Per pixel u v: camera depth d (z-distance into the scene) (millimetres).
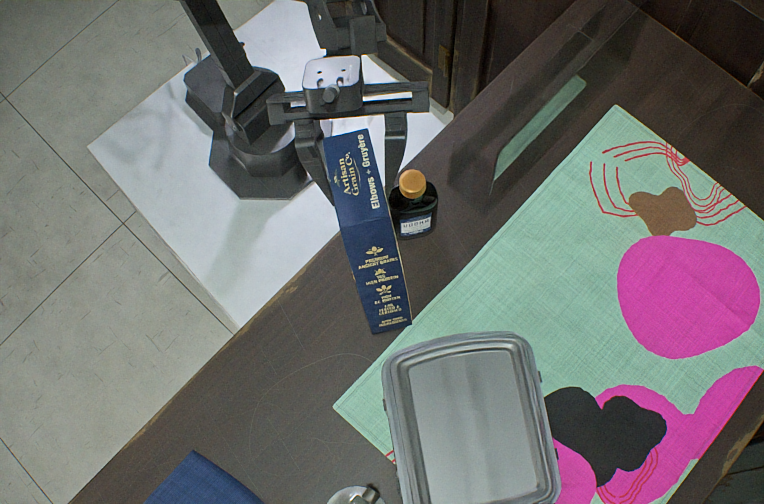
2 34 2147
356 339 984
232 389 966
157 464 935
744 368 949
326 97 578
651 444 922
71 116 2028
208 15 997
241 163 1239
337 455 934
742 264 999
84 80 2069
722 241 1012
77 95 2052
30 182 1962
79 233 1904
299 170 1255
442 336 980
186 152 1285
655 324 975
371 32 670
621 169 1054
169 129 1302
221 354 983
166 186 1264
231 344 987
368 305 763
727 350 959
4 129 2025
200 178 1266
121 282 1853
